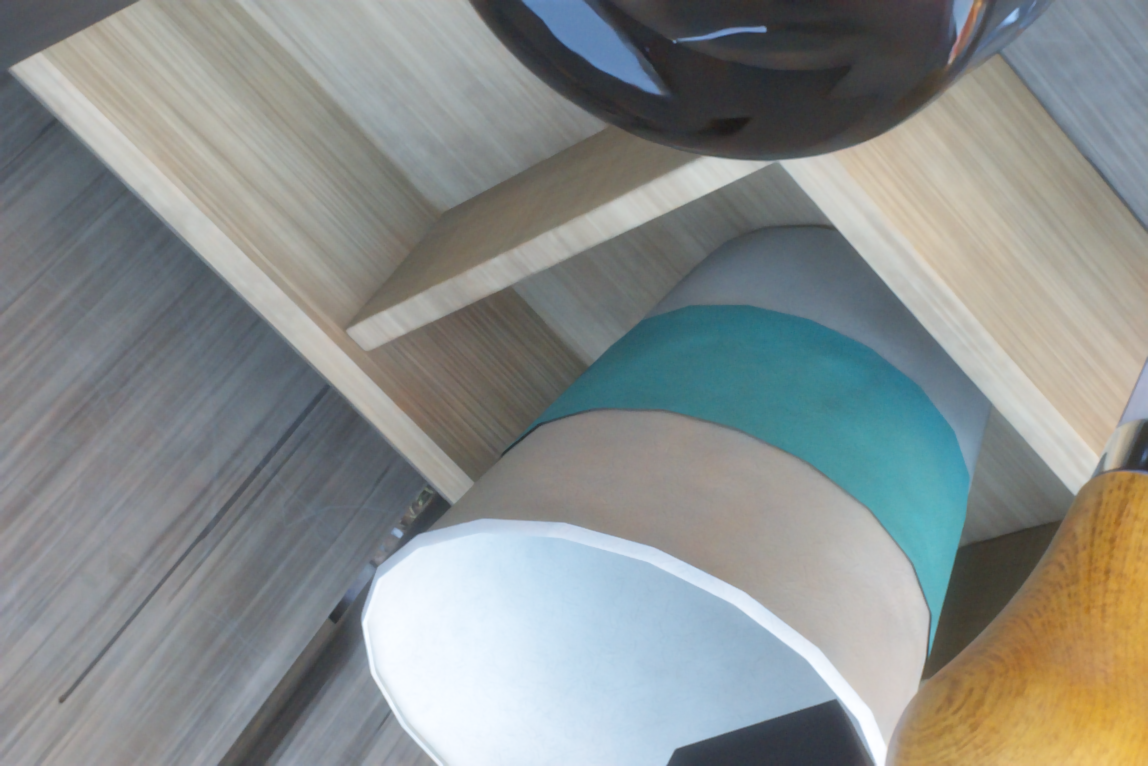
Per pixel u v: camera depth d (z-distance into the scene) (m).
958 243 0.319
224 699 0.441
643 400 0.328
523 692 0.364
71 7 0.077
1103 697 0.230
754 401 0.326
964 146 0.328
